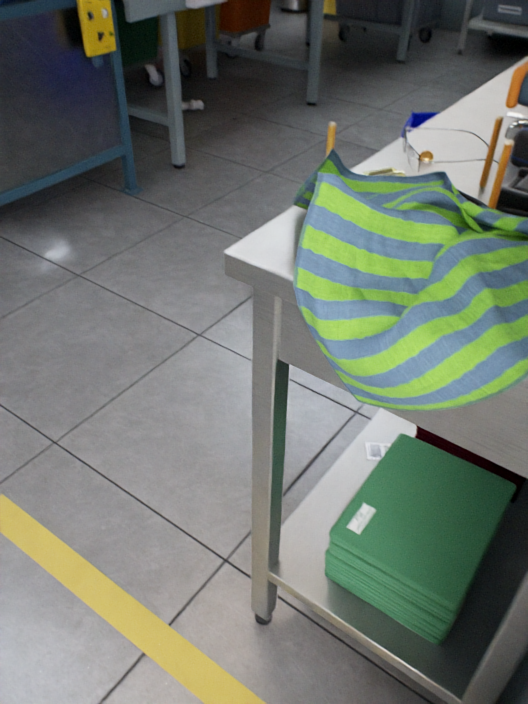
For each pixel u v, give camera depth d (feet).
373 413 5.891
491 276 2.163
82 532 4.835
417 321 2.041
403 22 14.674
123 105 8.656
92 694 3.927
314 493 4.267
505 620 2.687
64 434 5.626
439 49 16.294
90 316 7.011
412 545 3.429
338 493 4.271
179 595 4.445
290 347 2.654
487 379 1.955
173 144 9.938
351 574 3.561
